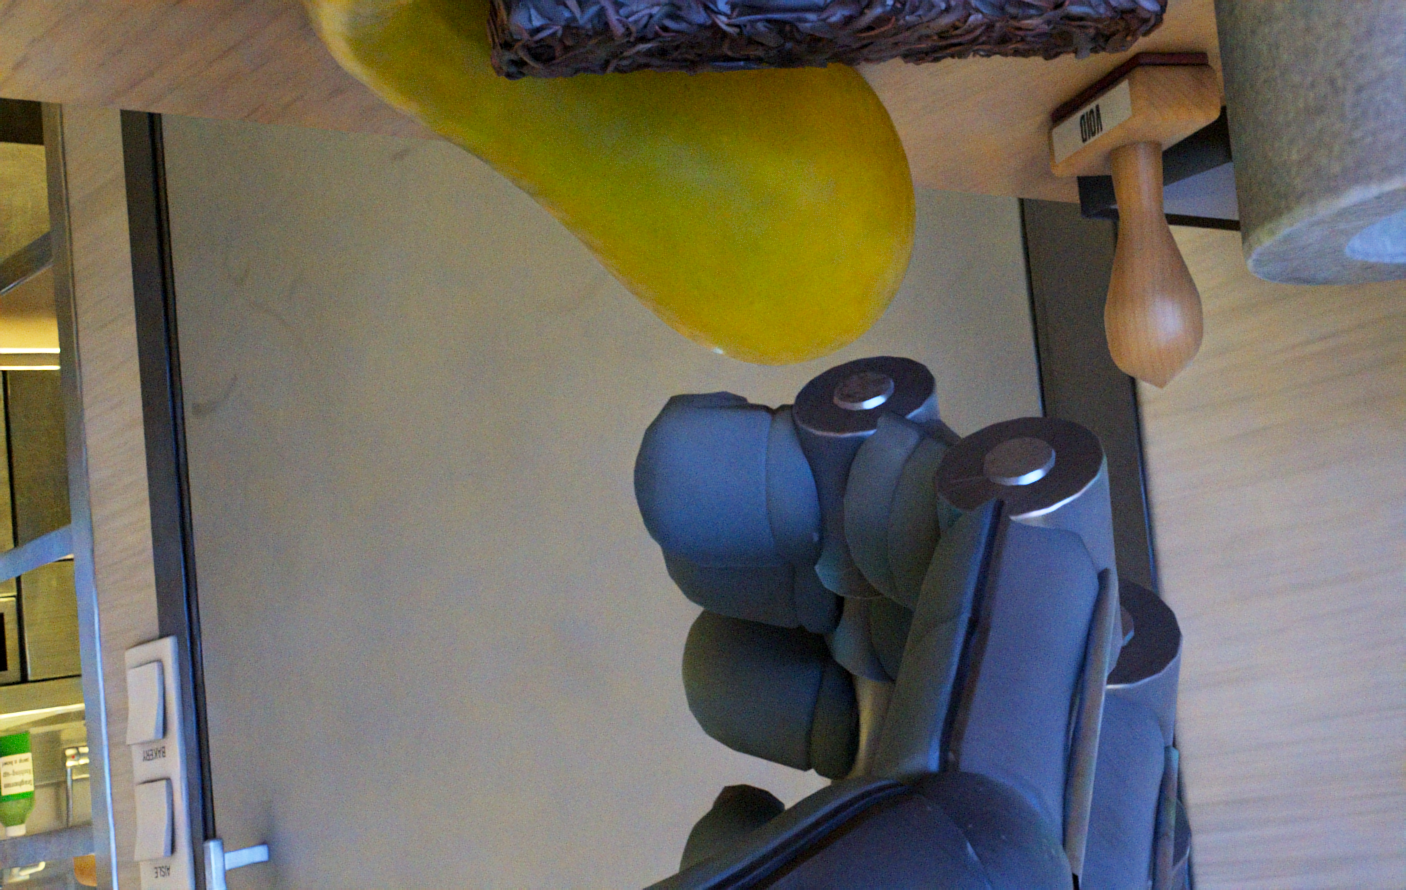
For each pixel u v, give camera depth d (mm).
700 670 230
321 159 1299
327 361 1298
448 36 385
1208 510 831
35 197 3221
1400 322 769
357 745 1280
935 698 146
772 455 189
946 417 930
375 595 1263
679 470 190
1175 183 669
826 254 459
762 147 443
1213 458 829
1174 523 843
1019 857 134
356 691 1280
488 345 1177
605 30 254
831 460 186
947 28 276
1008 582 161
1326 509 793
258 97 469
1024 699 150
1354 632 785
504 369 1166
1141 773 185
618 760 1100
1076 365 872
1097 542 173
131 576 1488
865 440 185
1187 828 216
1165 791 192
